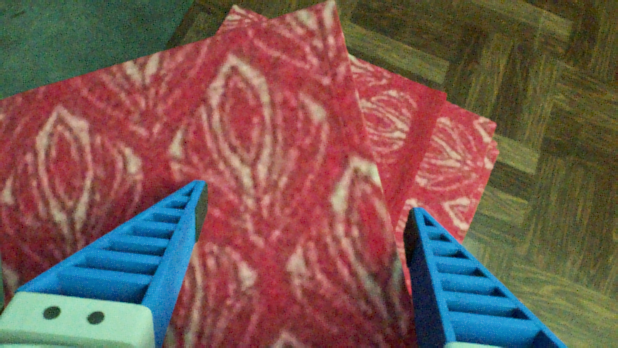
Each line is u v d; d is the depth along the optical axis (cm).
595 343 41.8
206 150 20.9
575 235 44.9
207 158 20.9
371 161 19.5
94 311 13.4
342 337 18.4
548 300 42.6
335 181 19.7
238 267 19.7
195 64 21.9
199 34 48.0
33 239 21.5
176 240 16.4
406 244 19.8
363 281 18.7
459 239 41.1
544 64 51.1
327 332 18.5
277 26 21.7
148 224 17.0
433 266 16.8
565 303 42.7
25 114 22.9
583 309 42.7
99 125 22.1
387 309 18.3
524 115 48.7
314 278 19.1
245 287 19.5
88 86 22.8
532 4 53.6
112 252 15.5
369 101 42.5
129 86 22.3
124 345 12.9
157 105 21.8
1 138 23.0
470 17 52.1
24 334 12.9
